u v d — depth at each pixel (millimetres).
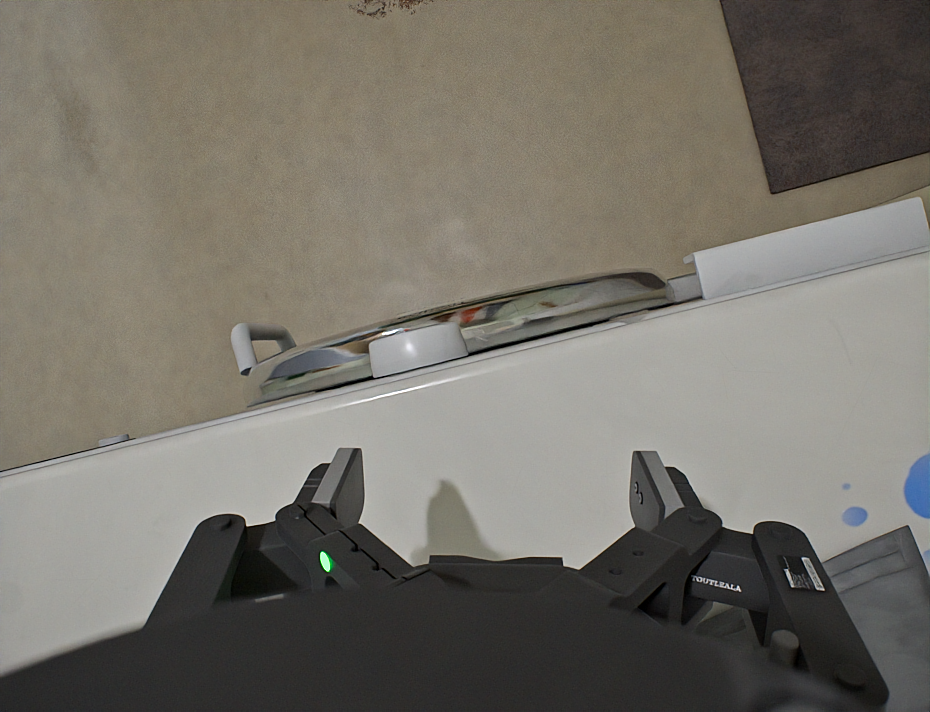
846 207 1169
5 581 309
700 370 287
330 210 1227
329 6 1221
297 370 555
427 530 296
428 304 1218
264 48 1230
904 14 1152
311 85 1226
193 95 1240
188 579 151
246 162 1235
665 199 1189
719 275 367
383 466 297
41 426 1269
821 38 1161
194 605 142
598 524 291
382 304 1223
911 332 282
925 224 360
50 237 1261
